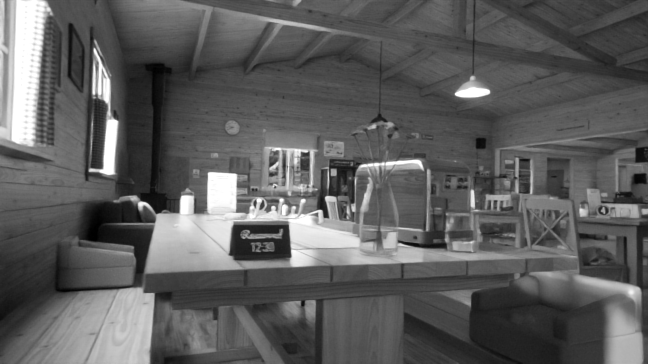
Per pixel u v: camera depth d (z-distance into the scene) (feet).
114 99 16.526
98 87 12.898
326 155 27.210
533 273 4.253
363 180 3.618
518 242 14.591
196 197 24.274
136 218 12.181
